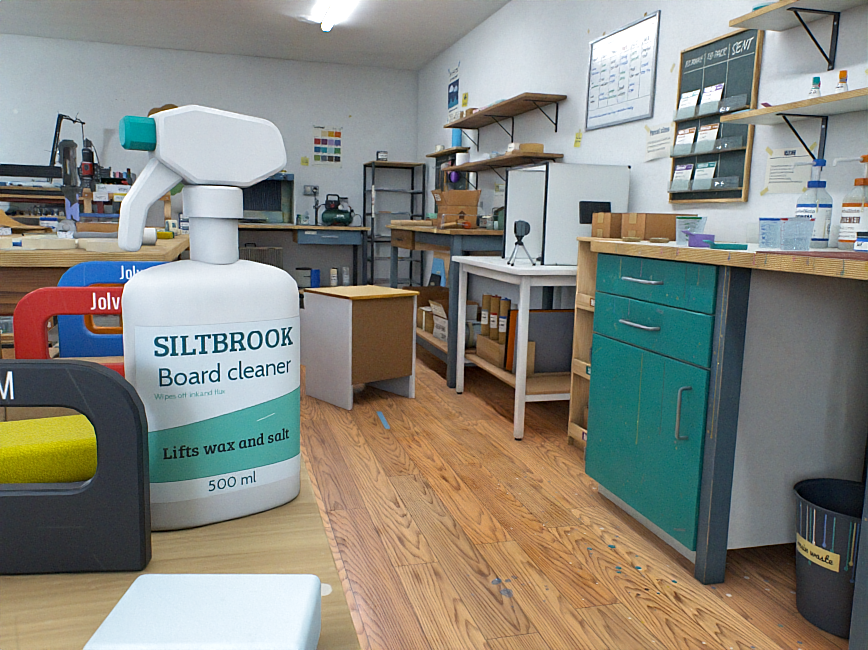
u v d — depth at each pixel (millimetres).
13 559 330
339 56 6661
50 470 415
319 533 381
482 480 2695
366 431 3269
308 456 2914
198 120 366
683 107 2997
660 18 3196
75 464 420
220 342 376
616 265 2351
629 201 3457
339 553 2089
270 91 6854
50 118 6401
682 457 2027
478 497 2530
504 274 3298
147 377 364
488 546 2156
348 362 3570
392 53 6480
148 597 266
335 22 5495
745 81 2660
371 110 7132
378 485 2619
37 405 321
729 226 2775
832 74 2305
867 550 1461
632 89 3407
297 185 7050
